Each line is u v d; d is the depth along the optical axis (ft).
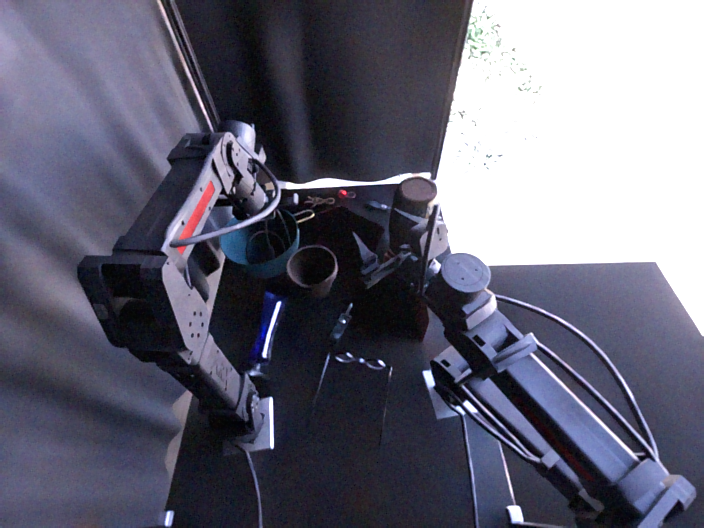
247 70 2.612
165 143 2.223
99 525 1.534
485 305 1.500
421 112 2.929
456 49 2.370
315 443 2.098
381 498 1.917
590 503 1.327
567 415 1.304
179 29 2.255
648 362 5.200
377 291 2.697
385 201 3.269
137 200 1.905
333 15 2.286
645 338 5.416
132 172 1.955
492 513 1.849
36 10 1.358
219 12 2.307
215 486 1.998
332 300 2.674
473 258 1.455
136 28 1.921
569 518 4.183
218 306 2.705
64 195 1.489
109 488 1.563
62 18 1.437
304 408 2.220
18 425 1.218
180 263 1.197
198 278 2.592
